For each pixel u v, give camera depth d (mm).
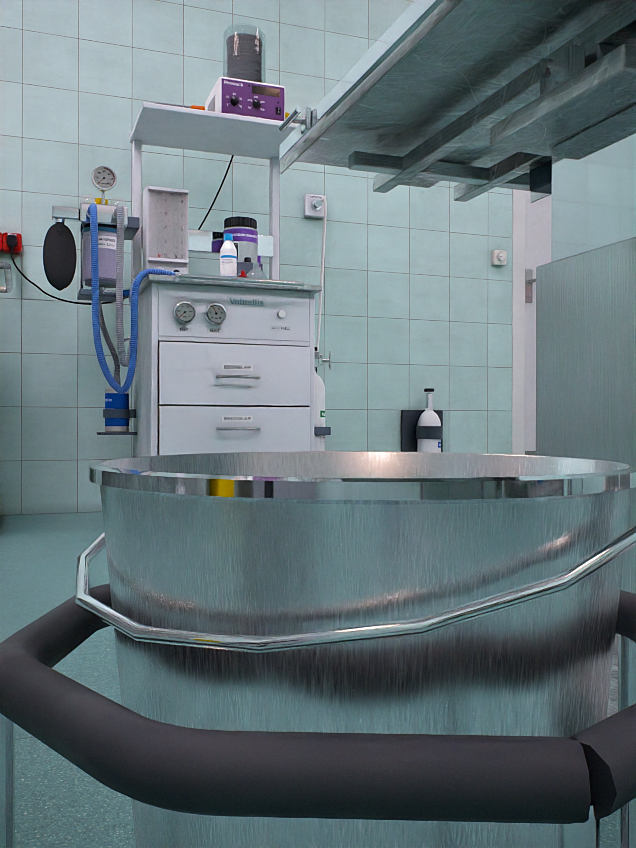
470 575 277
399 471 511
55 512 3011
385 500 266
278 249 3060
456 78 1166
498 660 284
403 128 1365
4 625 1359
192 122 2709
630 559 920
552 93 961
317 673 278
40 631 368
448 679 279
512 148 1090
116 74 3086
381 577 273
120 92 3092
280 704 283
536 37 1041
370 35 3455
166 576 302
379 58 1051
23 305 2971
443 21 1000
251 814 236
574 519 296
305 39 3353
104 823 690
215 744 239
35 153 2985
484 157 1514
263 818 289
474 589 278
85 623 413
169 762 237
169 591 301
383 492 266
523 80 1093
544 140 1058
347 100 1213
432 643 277
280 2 3315
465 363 3619
